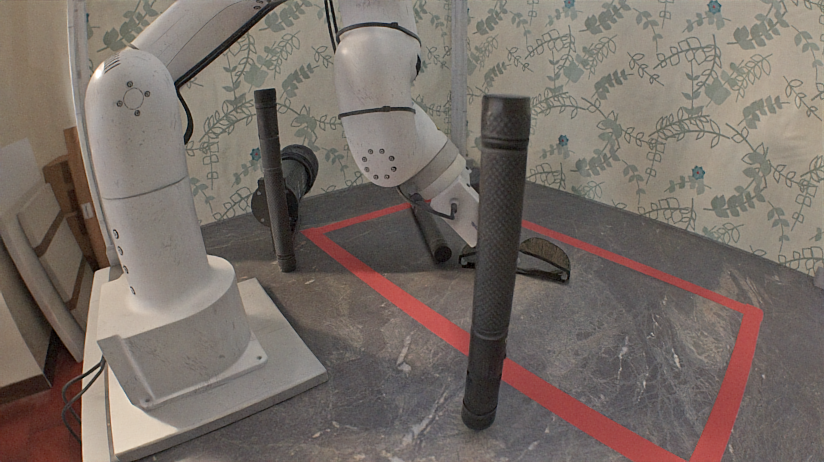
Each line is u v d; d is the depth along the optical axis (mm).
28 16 1182
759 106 440
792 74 377
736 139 488
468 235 455
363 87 344
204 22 326
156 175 237
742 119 471
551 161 810
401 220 670
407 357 352
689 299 412
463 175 459
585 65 679
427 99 908
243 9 345
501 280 216
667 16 518
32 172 1188
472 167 997
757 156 465
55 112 1843
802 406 216
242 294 422
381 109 348
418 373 332
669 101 568
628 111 638
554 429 264
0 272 797
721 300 400
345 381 321
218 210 660
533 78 784
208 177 630
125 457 202
